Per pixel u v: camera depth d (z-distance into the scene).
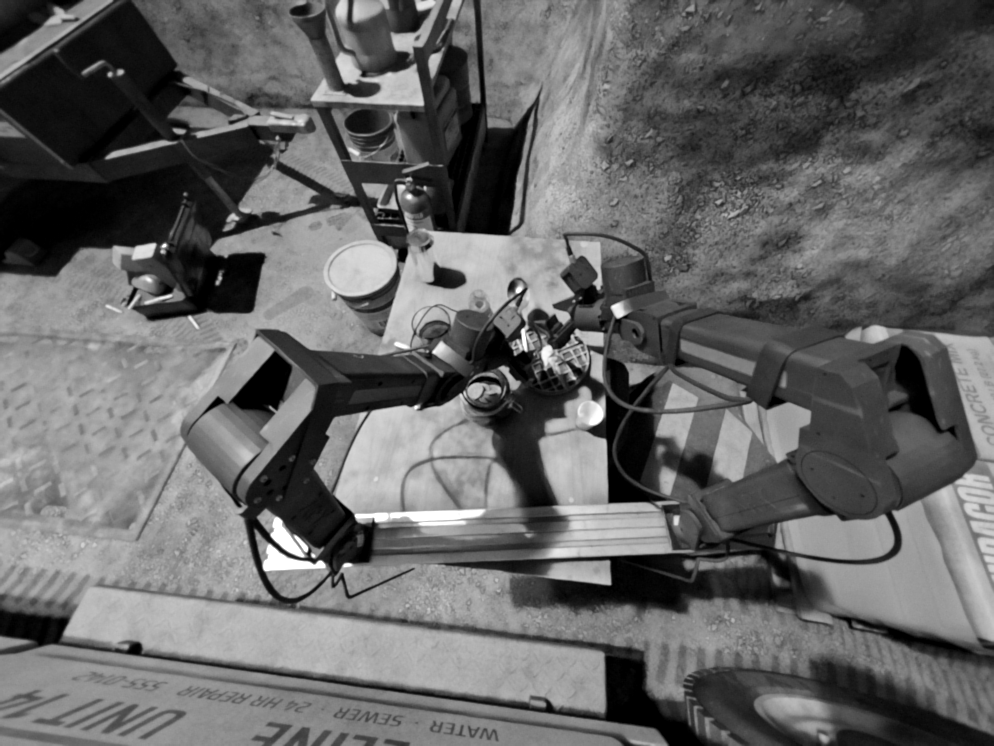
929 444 0.230
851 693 0.987
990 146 1.037
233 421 0.256
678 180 1.207
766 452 1.149
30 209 2.171
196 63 2.540
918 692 1.102
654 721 1.078
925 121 1.009
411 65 1.300
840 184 1.164
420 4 1.484
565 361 0.735
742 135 1.077
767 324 0.322
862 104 0.998
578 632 1.180
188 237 1.609
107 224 2.102
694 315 0.381
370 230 2.055
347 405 0.311
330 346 1.699
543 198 1.475
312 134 2.498
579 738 0.621
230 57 2.526
